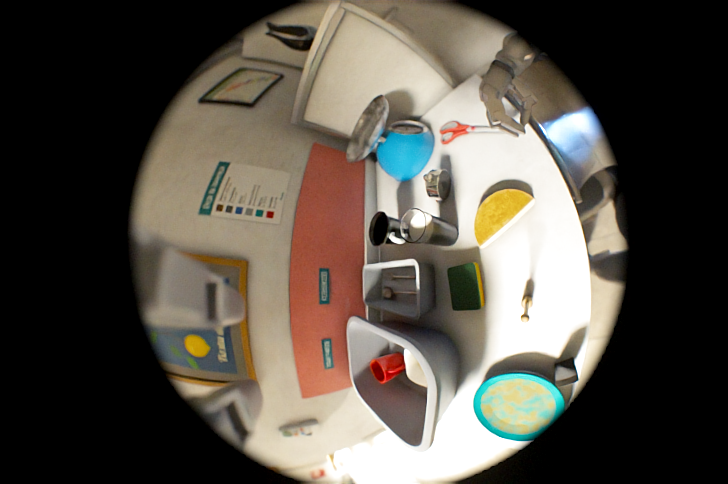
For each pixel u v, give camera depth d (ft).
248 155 1.188
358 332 1.401
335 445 0.813
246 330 0.869
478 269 0.827
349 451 1.504
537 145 0.485
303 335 1.199
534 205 0.556
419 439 0.445
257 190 1.227
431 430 0.378
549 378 0.267
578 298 0.291
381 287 1.741
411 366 1.020
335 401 1.120
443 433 2.273
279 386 0.881
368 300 1.605
